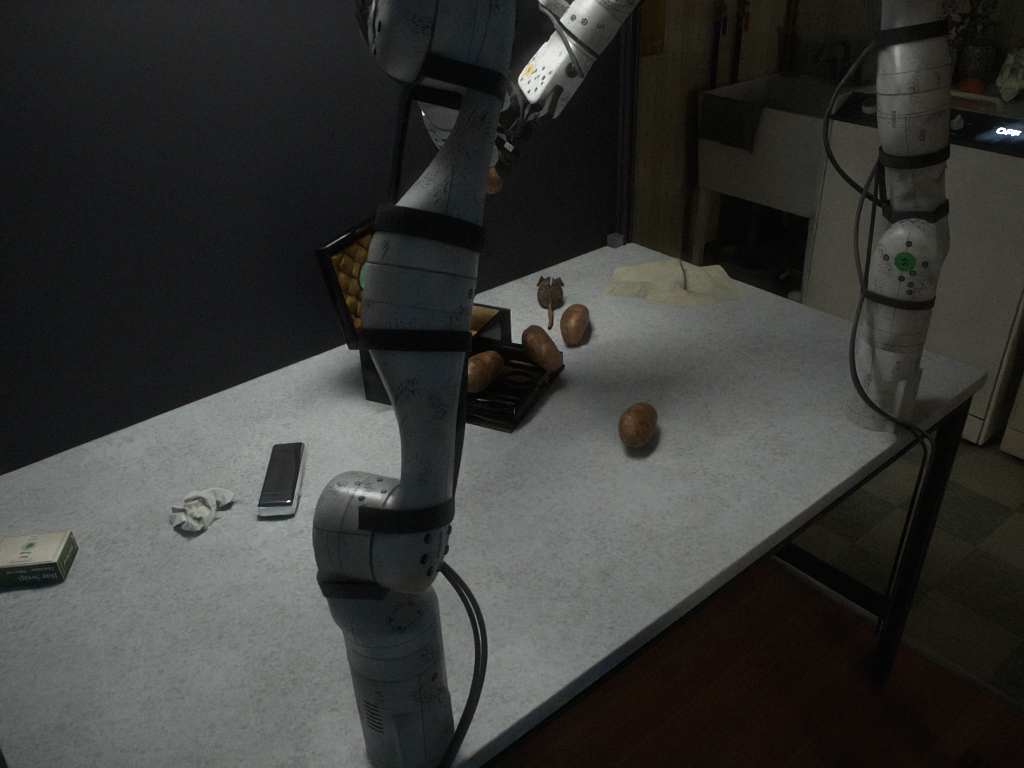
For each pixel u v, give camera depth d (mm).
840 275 2758
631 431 1288
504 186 1757
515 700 931
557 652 987
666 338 1627
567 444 1341
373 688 790
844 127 2561
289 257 1502
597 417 1403
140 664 991
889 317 1244
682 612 1062
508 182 1759
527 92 1224
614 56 1812
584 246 1983
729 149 3048
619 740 1800
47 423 1338
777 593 2145
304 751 885
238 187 1392
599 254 1987
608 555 1123
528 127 1232
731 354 1566
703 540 1141
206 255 1402
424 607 778
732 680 1922
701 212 3286
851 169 2593
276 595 1081
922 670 1923
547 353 1436
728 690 1899
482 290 1830
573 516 1192
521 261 1871
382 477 740
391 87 1501
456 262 681
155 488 1280
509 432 1372
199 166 1337
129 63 1213
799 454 1297
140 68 1226
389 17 643
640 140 3117
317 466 1314
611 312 1729
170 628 1038
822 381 1474
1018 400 2471
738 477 1254
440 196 672
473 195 681
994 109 2366
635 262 1941
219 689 957
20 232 1207
